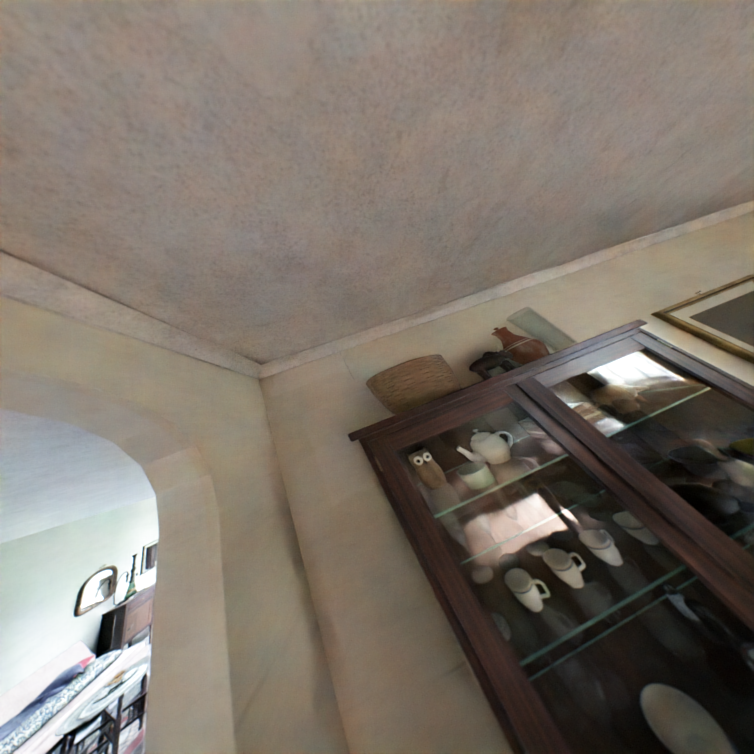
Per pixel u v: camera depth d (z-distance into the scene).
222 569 0.430
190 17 0.237
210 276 0.522
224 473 0.562
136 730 1.713
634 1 0.354
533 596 0.397
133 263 0.436
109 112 0.272
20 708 1.897
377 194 0.488
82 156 0.295
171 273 0.481
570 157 0.588
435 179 0.506
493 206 0.648
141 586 3.303
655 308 1.056
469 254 0.825
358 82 0.325
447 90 0.370
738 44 0.477
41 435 0.751
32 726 1.680
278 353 0.983
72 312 0.436
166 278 0.487
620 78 0.452
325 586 0.600
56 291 0.414
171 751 0.315
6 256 0.352
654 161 0.726
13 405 0.381
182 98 0.282
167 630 0.387
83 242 0.378
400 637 0.534
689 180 0.916
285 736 0.371
